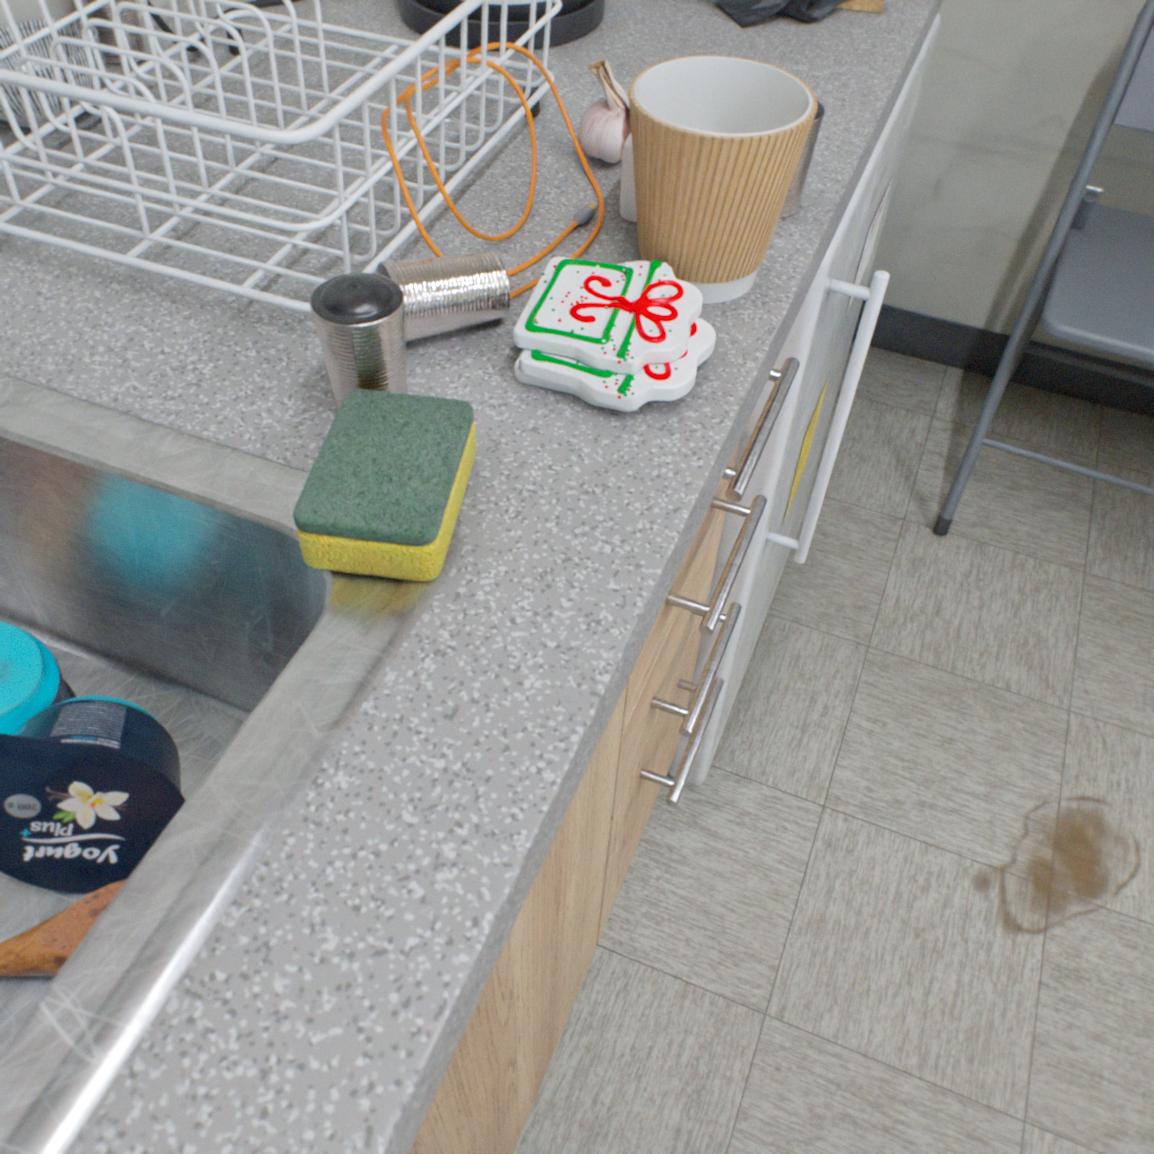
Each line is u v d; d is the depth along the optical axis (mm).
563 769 411
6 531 593
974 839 1400
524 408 557
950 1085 1193
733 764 1467
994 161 1793
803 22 919
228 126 496
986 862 1379
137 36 812
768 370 632
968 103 1745
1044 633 1642
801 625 1638
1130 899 1350
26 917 538
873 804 1431
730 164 545
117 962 353
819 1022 1235
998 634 1638
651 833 1392
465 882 378
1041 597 1692
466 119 777
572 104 799
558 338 549
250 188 701
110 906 367
